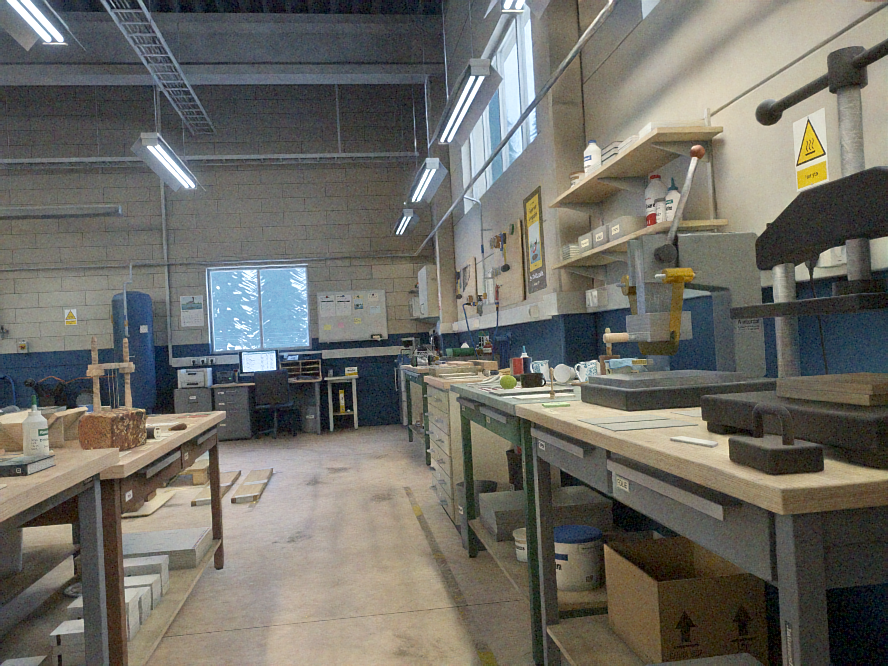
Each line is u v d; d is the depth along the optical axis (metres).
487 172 7.300
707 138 2.723
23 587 3.099
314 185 10.610
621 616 2.215
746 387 2.082
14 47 8.252
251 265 10.469
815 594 1.022
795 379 1.394
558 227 4.065
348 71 8.650
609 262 3.778
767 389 2.091
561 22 4.086
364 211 10.702
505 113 6.577
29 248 10.068
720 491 1.131
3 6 3.298
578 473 1.952
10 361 10.008
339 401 10.606
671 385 2.083
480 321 7.112
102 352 10.173
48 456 1.696
